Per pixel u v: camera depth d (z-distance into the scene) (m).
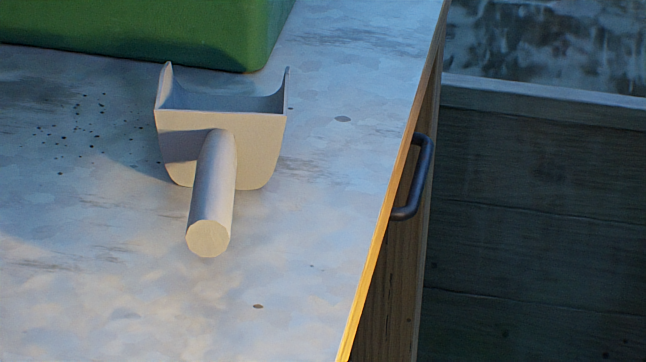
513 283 2.254
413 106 1.135
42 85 1.128
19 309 0.919
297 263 0.969
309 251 0.980
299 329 0.917
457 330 2.305
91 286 0.940
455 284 2.270
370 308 1.748
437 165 2.186
